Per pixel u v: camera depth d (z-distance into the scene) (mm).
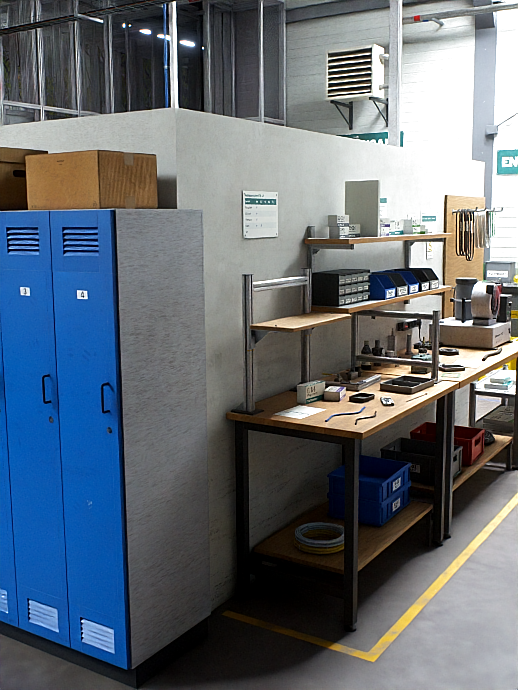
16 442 3150
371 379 4179
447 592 3807
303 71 9030
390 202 4984
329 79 8380
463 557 4197
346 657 3251
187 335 3131
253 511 3888
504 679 3081
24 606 3260
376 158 4766
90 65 11321
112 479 2891
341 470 4212
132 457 2909
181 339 3101
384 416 3521
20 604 3272
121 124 3326
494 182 8051
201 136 3324
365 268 4749
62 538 3079
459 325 5338
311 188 4133
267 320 3867
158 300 2967
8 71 11130
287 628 3485
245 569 3717
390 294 4408
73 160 2944
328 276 4054
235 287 3616
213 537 3616
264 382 3886
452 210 5873
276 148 3821
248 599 3756
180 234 3047
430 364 4249
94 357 2859
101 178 2888
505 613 3598
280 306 3960
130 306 2840
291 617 3583
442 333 5405
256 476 3888
